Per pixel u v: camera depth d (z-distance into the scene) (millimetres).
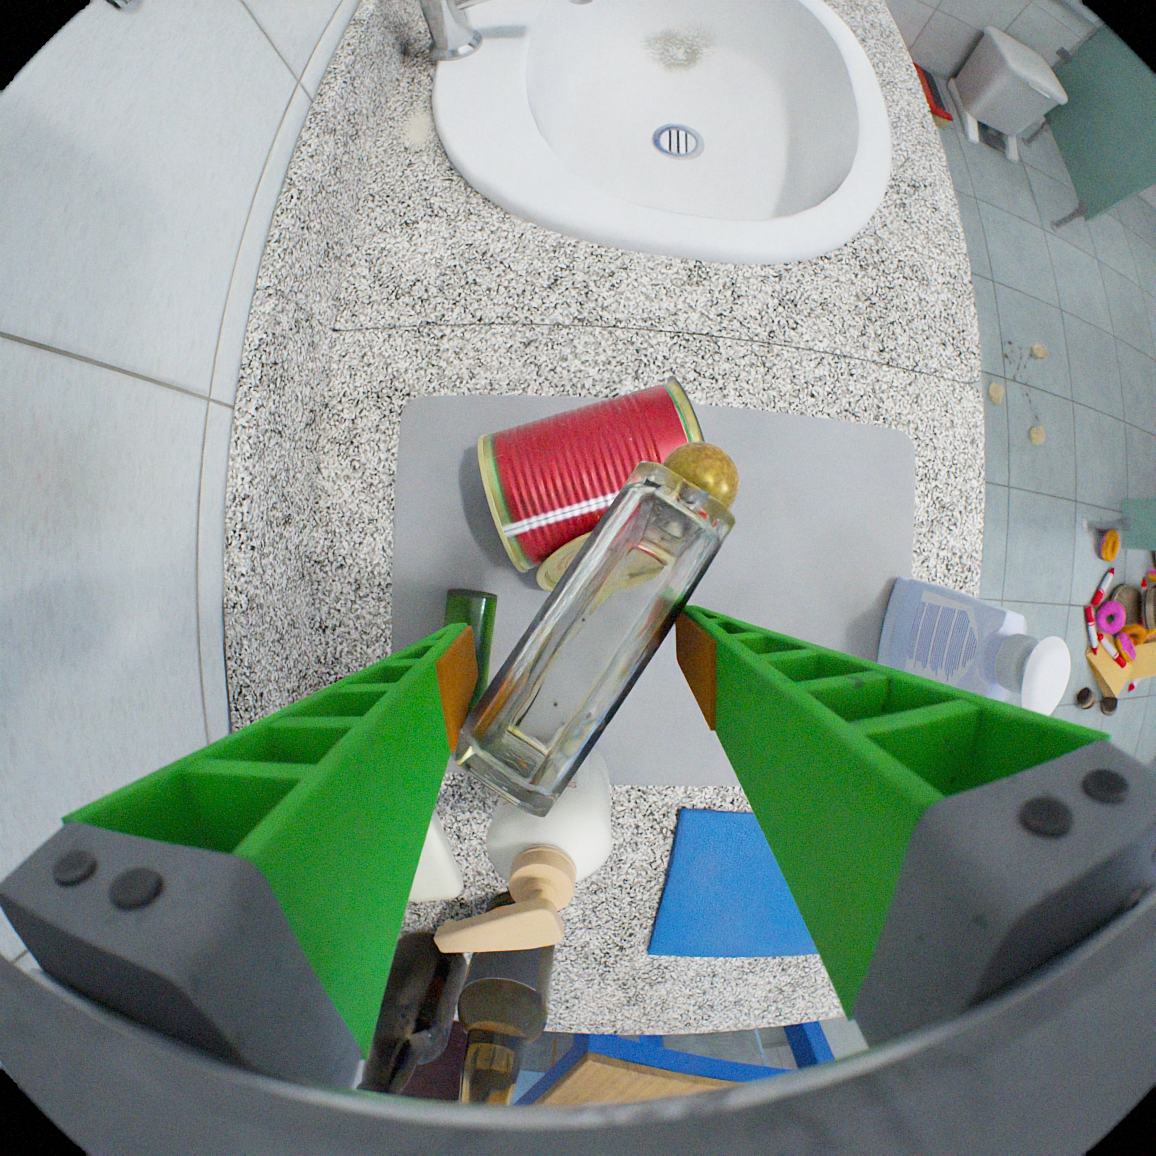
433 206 352
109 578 193
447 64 322
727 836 379
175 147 163
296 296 298
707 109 460
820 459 359
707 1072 445
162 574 233
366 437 367
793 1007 400
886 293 349
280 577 329
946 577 366
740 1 352
